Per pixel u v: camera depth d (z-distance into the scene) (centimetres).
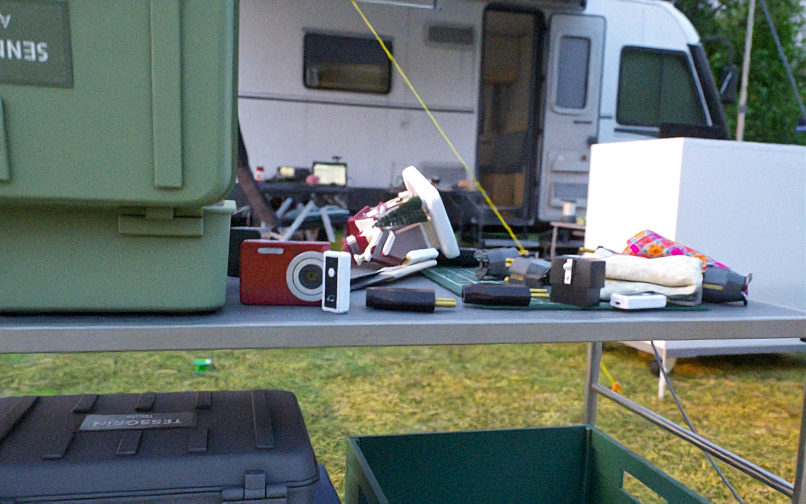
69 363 271.0
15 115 46.6
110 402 84.6
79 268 54.7
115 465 67.2
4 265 53.5
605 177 316.5
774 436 221.0
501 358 309.1
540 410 230.7
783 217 286.9
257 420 79.1
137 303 56.1
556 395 256.0
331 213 434.8
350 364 286.8
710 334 67.3
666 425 98.5
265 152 637.5
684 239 274.1
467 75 677.7
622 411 228.4
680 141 269.5
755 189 281.1
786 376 295.3
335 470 180.8
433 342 60.0
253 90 628.2
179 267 56.4
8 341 51.4
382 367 285.4
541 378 276.4
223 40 47.7
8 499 64.4
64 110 47.1
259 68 627.2
